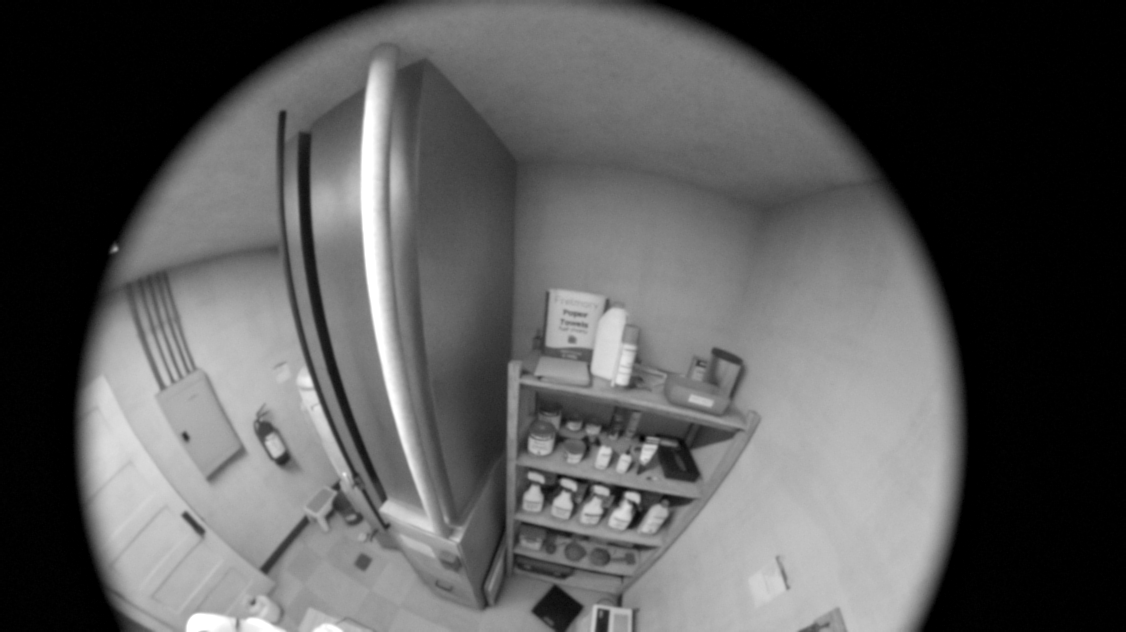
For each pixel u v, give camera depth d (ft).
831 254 0.766
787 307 1.493
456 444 2.435
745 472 2.136
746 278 2.106
